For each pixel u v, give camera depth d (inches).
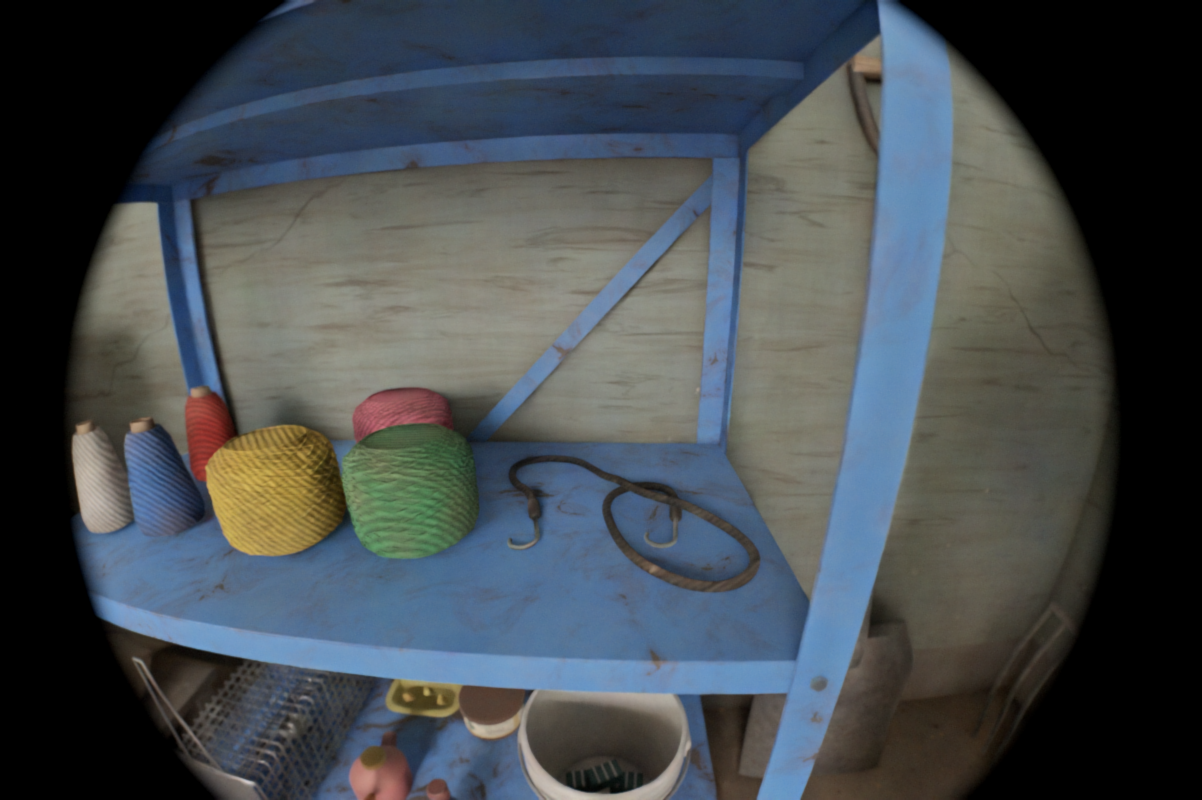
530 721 20.52
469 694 27.03
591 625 12.34
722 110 17.11
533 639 11.86
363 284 24.25
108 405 27.69
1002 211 20.98
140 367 26.58
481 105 16.40
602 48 12.05
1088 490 25.86
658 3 9.59
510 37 11.23
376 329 25.04
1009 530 27.11
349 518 17.86
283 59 10.73
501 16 10.09
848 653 10.58
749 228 22.34
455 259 23.60
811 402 25.10
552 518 17.82
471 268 23.71
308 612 12.60
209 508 18.37
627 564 14.96
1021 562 27.88
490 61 12.67
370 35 10.34
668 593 13.56
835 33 10.08
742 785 27.26
